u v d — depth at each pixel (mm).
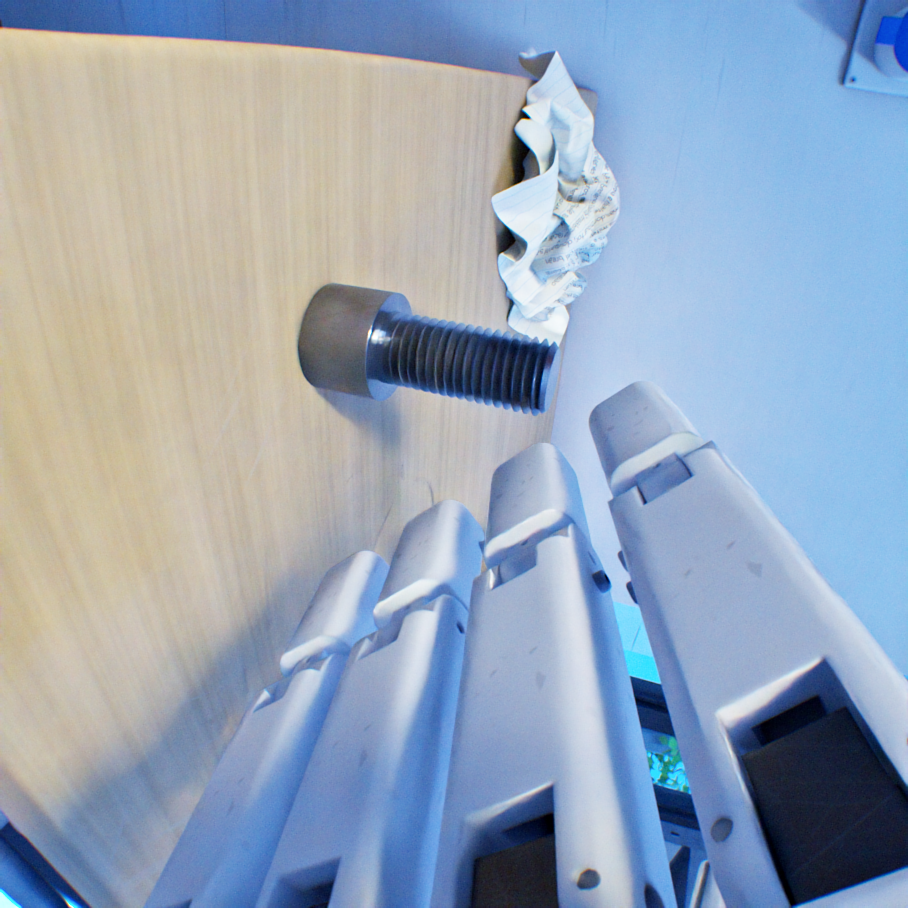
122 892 131
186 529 132
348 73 146
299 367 162
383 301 156
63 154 81
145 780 133
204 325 122
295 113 131
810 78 444
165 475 122
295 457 171
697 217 538
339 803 52
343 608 99
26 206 78
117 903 136
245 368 140
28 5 666
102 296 96
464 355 151
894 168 452
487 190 277
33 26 679
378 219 184
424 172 206
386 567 117
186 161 105
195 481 131
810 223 502
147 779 133
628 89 504
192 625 141
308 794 56
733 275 551
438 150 213
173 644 135
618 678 55
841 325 533
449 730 64
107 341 99
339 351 155
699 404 627
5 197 74
